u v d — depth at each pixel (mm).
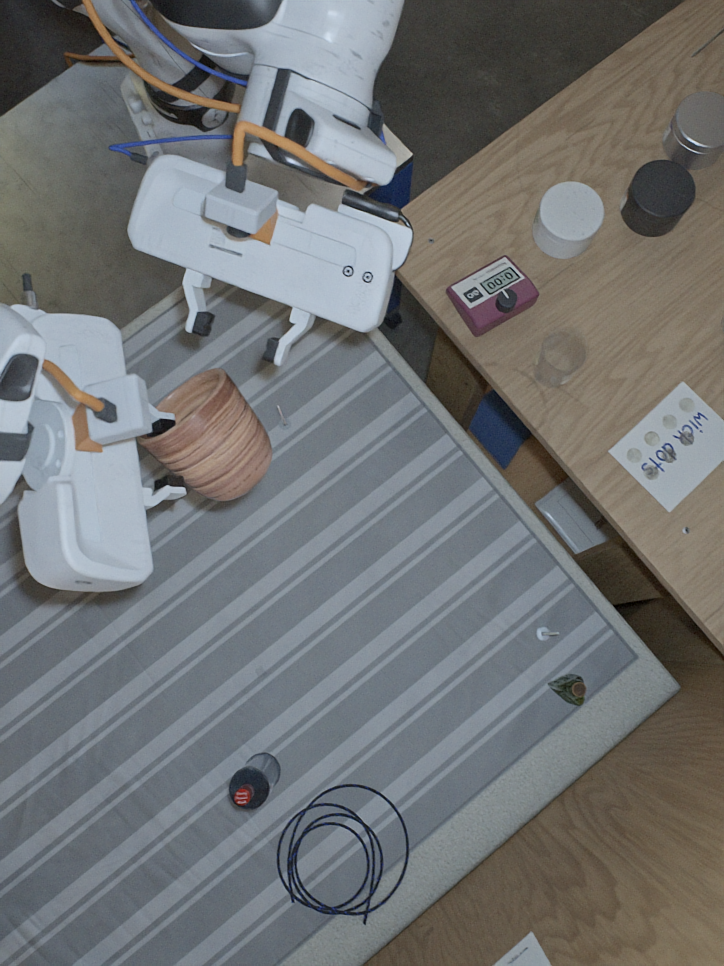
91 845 889
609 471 824
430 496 962
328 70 540
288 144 501
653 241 872
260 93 551
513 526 954
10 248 1172
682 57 915
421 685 920
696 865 566
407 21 1959
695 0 930
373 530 954
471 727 911
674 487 819
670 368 845
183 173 584
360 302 590
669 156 886
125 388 508
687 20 925
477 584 941
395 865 883
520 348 850
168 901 878
